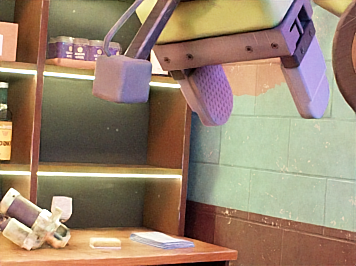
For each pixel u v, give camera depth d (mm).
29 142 2616
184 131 2963
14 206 2443
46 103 2910
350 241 2410
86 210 3031
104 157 3068
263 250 2769
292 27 452
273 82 2768
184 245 2693
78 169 2705
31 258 2272
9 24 2541
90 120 3024
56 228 2453
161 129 3099
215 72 525
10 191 2460
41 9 2593
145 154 3180
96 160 3048
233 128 2954
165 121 3078
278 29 435
